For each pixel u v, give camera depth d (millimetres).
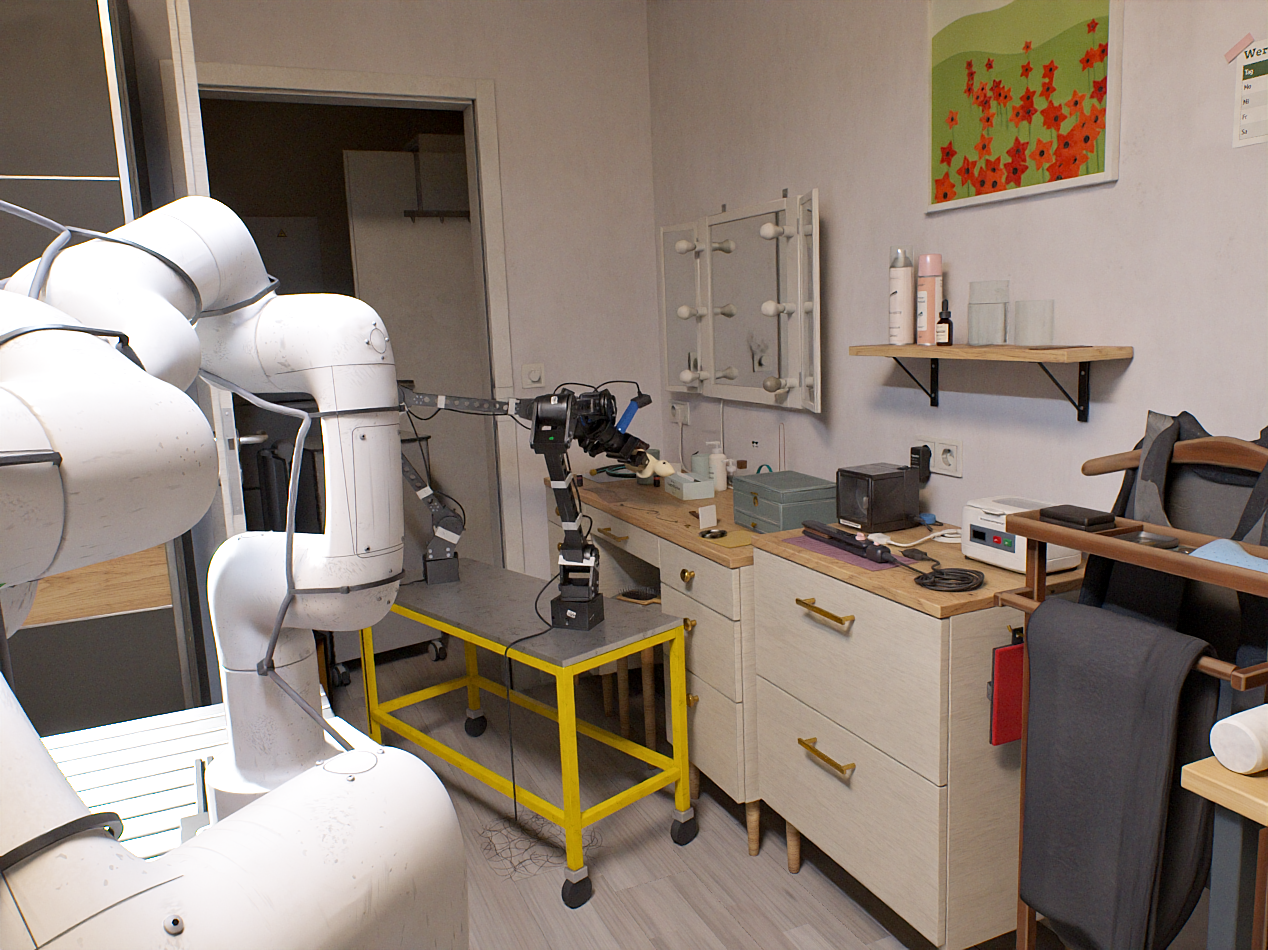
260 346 756
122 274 650
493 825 2469
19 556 353
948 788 1620
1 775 279
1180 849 1285
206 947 288
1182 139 1546
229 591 792
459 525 2651
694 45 2964
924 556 1829
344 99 2926
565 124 3175
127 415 392
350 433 742
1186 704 1259
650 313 3389
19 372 396
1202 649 1203
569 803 2069
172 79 2683
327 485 750
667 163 3214
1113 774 1296
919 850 1678
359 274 3934
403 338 4040
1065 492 1834
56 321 426
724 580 2156
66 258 639
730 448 3020
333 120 4917
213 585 802
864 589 1754
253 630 801
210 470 423
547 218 3191
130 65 2368
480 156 3060
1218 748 992
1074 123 1720
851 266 2364
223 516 2886
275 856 325
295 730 822
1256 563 1200
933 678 1596
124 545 399
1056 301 1807
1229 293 1501
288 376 761
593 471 3255
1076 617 1352
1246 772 968
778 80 2569
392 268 3984
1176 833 1288
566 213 3216
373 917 339
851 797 1853
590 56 3179
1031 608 1446
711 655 2255
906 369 2086
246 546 801
